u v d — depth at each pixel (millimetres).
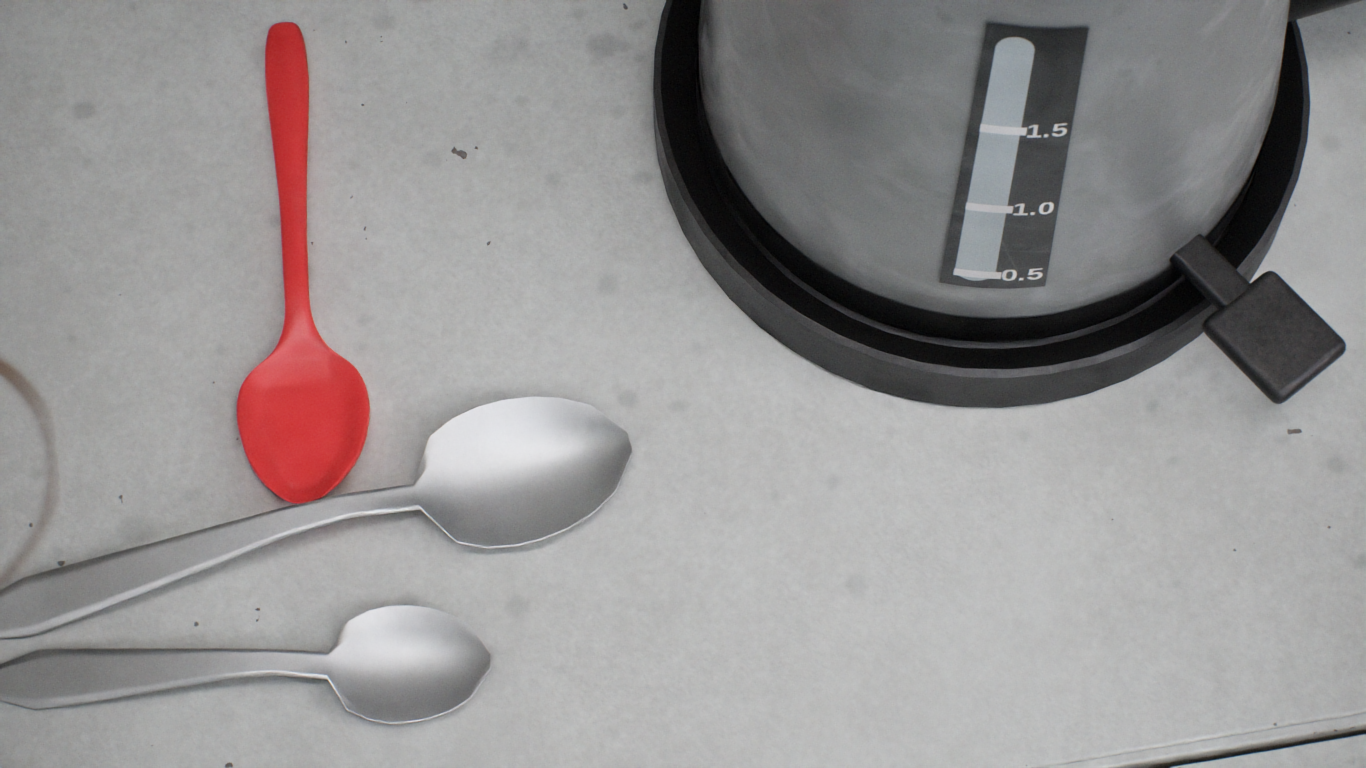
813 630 788
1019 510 802
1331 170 844
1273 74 769
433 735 776
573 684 782
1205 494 804
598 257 832
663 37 834
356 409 806
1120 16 677
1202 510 802
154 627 787
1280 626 789
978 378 794
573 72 856
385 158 844
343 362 812
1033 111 704
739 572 794
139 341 821
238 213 837
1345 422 813
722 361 819
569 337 822
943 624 789
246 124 848
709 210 815
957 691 781
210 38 860
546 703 780
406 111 850
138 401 814
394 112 850
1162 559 797
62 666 778
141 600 791
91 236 834
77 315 824
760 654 785
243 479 805
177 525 799
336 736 776
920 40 691
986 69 692
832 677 783
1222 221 801
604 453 803
